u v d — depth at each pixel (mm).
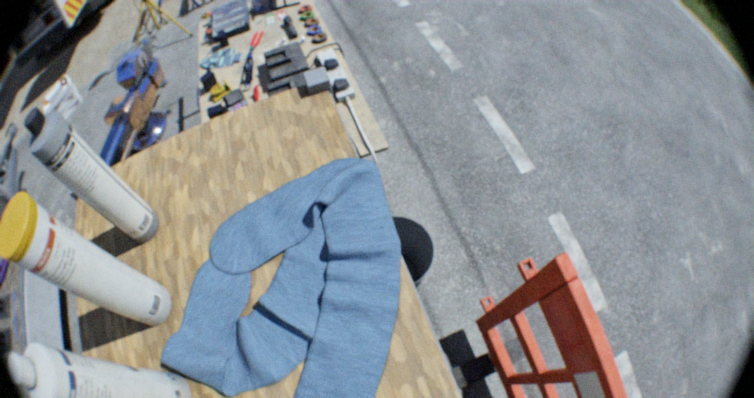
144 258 399
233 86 1345
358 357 345
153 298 337
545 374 1003
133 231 378
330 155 451
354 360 343
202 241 407
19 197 170
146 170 458
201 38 1531
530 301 981
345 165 439
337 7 2831
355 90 1294
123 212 347
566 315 794
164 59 2710
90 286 240
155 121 2244
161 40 2871
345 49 2554
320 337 344
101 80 2722
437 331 1686
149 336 355
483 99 2268
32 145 212
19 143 2522
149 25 3063
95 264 246
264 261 390
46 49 2927
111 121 1900
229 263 389
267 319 364
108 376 205
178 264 395
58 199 2122
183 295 378
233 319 356
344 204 418
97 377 190
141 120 2086
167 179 448
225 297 375
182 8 3125
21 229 158
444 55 2466
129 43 2954
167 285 383
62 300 1756
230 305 370
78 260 222
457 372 1562
